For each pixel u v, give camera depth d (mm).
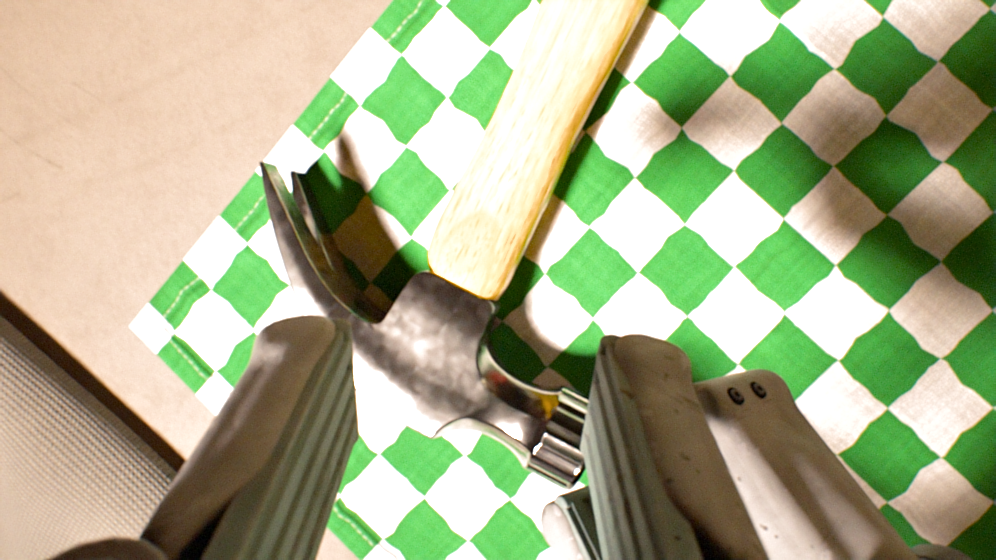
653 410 77
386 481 205
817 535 94
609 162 189
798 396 185
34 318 223
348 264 203
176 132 211
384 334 175
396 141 198
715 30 182
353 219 202
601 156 189
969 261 176
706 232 186
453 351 173
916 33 175
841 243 180
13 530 213
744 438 103
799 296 183
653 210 188
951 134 173
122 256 216
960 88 173
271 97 205
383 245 201
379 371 175
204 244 210
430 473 203
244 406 73
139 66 211
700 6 181
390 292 201
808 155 181
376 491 206
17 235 222
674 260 188
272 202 175
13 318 224
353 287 194
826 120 179
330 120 201
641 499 68
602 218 190
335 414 85
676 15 183
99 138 215
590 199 190
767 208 183
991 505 178
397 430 204
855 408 183
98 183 216
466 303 173
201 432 215
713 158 185
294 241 175
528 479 198
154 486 208
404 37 196
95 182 216
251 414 71
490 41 192
